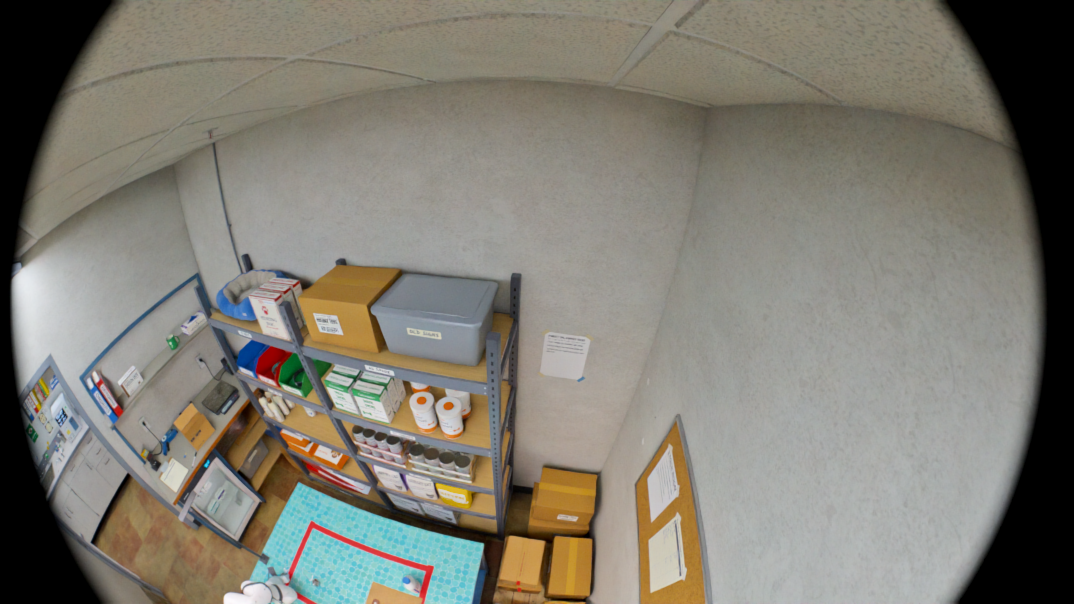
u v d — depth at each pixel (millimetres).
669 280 1254
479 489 1513
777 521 382
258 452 2021
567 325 1442
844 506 243
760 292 612
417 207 1231
